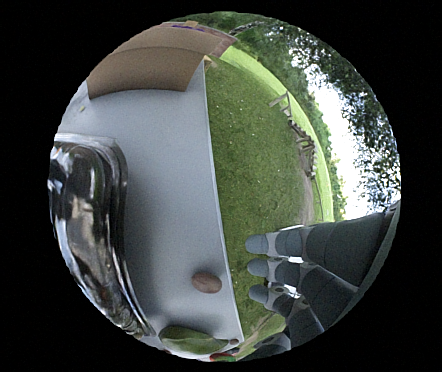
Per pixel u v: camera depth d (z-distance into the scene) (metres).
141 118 0.088
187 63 0.071
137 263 0.064
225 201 0.969
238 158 1.164
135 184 0.081
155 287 0.064
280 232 0.086
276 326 1.208
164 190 0.097
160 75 0.076
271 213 1.344
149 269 0.069
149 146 0.093
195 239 0.105
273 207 1.392
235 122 1.275
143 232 0.077
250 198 1.157
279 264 0.082
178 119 0.117
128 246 0.064
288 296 0.052
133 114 0.081
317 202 3.426
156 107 0.100
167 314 0.053
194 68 0.083
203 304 0.084
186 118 0.124
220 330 0.071
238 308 0.772
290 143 2.500
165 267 0.080
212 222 0.121
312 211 2.879
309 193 2.834
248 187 1.168
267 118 1.964
